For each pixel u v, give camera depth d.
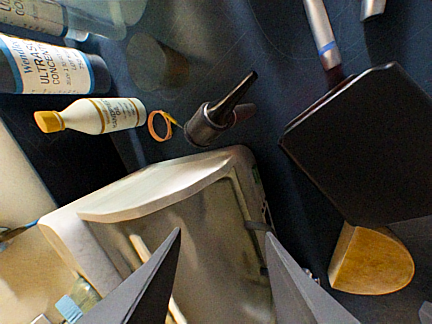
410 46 0.136
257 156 0.239
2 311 0.243
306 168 0.168
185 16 0.210
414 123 0.120
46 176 0.291
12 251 0.258
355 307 0.260
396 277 0.187
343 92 0.132
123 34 0.266
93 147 0.364
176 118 0.282
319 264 0.261
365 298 0.246
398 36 0.137
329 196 0.168
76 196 0.325
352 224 0.169
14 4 0.214
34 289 0.273
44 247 0.290
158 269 0.061
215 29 0.200
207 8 0.195
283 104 0.197
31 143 0.280
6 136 0.269
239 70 0.205
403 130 0.124
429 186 0.129
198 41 0.215
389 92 0.120
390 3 0.132
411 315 0.223
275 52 0.181
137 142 0.360
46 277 0.287
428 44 0.131
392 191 0.142
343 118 0.138
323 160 0.158
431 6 0.124
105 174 0.379
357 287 0.216
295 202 0.239
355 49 0.151
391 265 0.184
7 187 0.263
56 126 0.202
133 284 0.053
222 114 0.087
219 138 0.257
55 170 0.303
